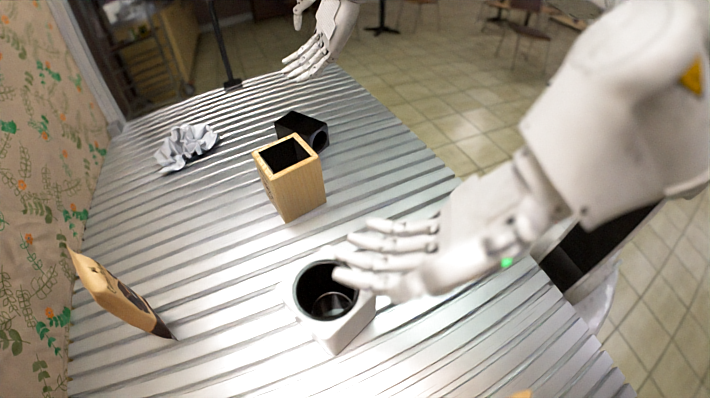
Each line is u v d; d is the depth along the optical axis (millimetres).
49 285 301
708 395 649
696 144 81
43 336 250
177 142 562
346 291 340
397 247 237
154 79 2367
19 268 248
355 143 583
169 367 297
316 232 451
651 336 919
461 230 181
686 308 963
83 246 418
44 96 373
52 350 256
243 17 4473
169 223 455
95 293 199
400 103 2231
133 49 2058
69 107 465
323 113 674
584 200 120
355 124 629
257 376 299
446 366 304
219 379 303
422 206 481
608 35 98
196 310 353
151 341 317
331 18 350
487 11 4982
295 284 282
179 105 750
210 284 380
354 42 3285
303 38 3493
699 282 1042
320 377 301
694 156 85
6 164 260
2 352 174
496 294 363
